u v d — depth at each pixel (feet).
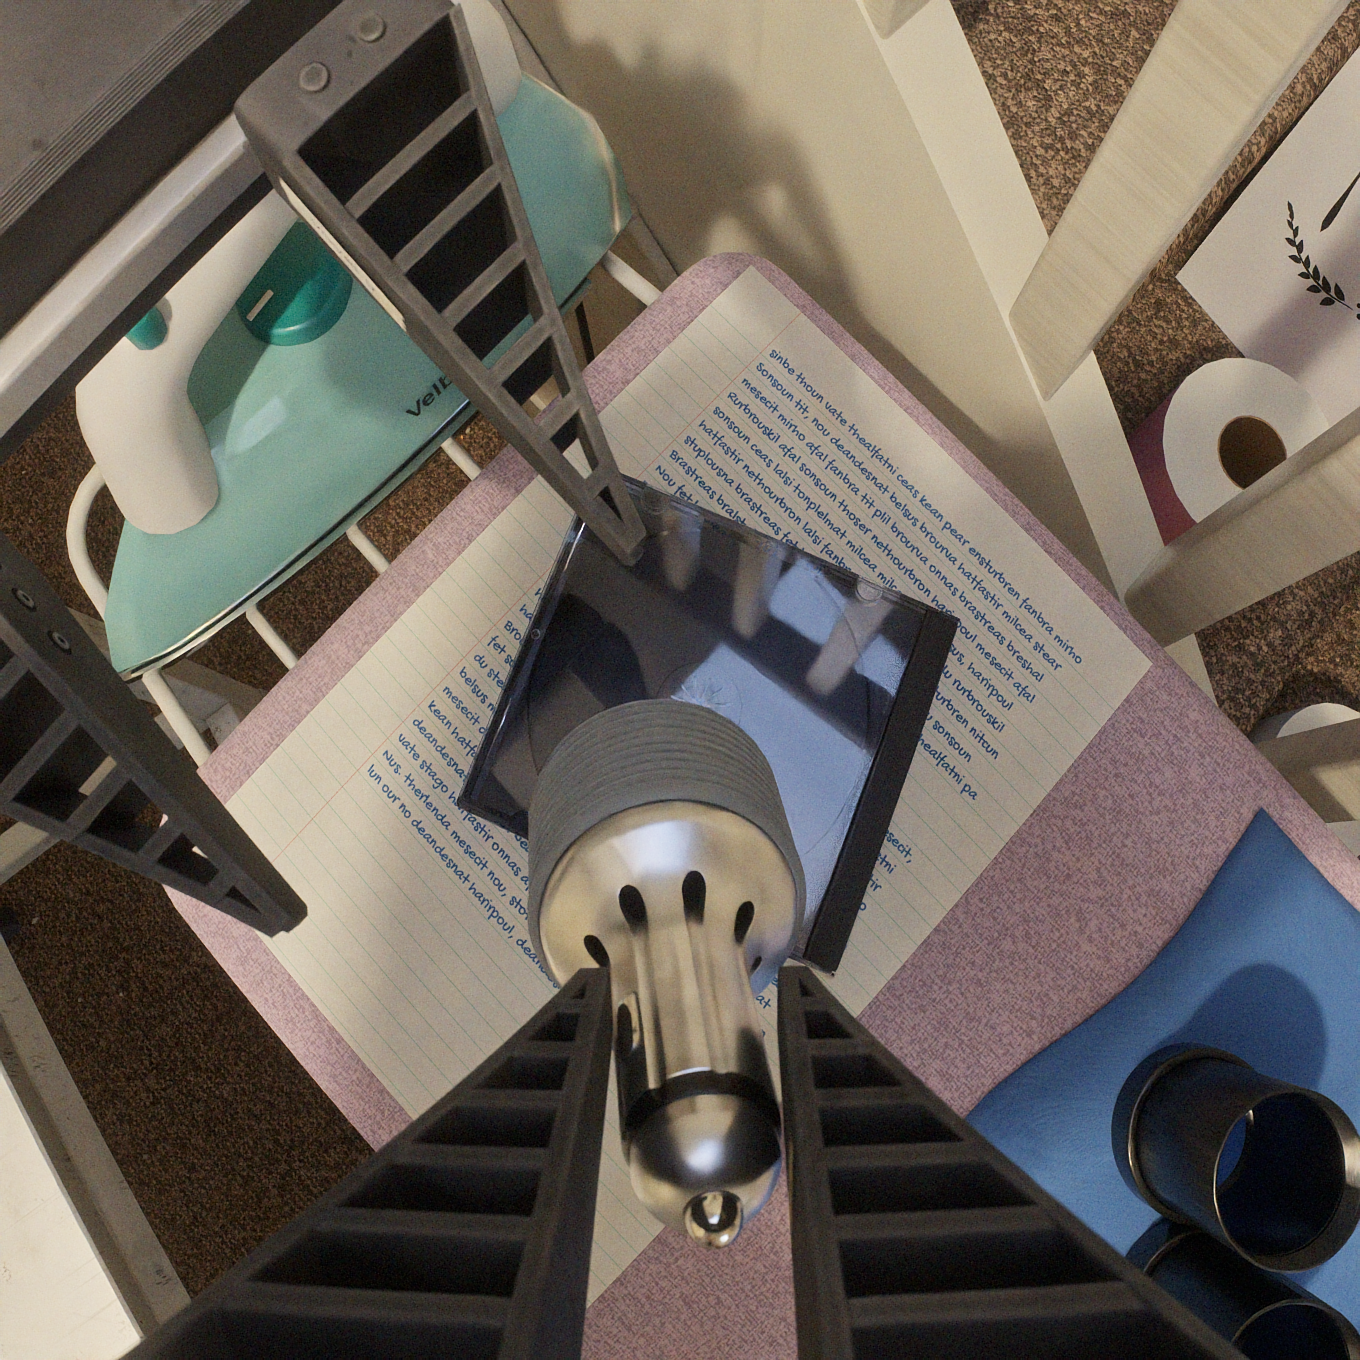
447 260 0.506
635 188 1.875
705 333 1.320
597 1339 1.120
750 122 1.416
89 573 1.331
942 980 1.190
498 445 4.262
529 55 1.749
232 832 0.501
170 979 3.898
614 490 0.505
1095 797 1.225
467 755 1.231
